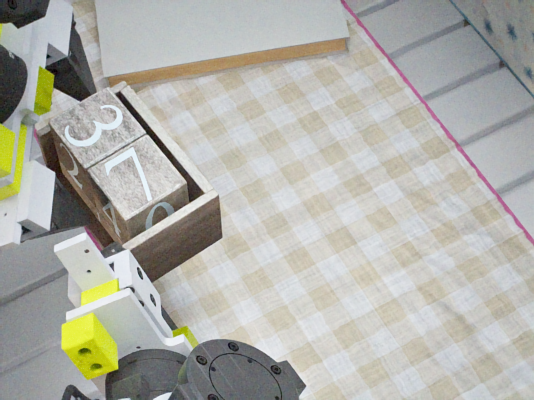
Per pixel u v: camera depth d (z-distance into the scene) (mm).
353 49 1112
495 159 1042
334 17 1096
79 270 653
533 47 1032
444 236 1003
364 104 1078
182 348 677
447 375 938
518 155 1043
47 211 731
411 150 1050
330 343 957
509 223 1007
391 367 944
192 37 1092
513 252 992
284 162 1050
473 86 1085
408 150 1050
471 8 1106
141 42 1092
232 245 1008
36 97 730
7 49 730
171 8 1112
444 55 1105
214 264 1000
